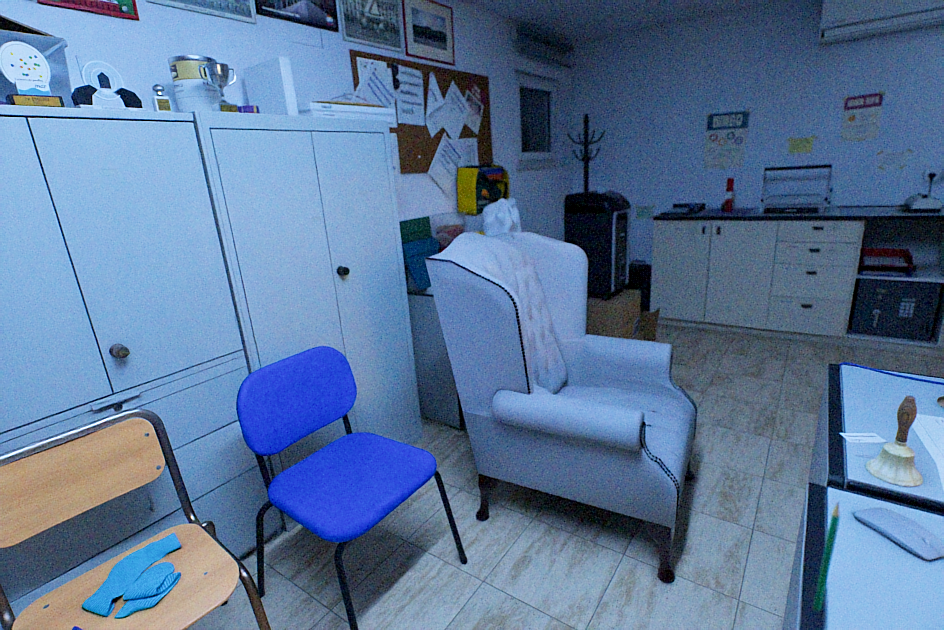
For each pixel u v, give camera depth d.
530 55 3.607
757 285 3.470
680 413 1.780
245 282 1.644
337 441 1.707
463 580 1.631
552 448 1.650
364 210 2.036
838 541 0.743
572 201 2.810
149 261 1.397
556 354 2.062
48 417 1.252
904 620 0.611
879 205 3.395
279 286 1.752
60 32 1.487
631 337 2.985
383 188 2.108
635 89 4.109
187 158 1.447
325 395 1.650
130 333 1.379
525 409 1.585
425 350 2.568
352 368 2.088
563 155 4.434
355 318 2.067
